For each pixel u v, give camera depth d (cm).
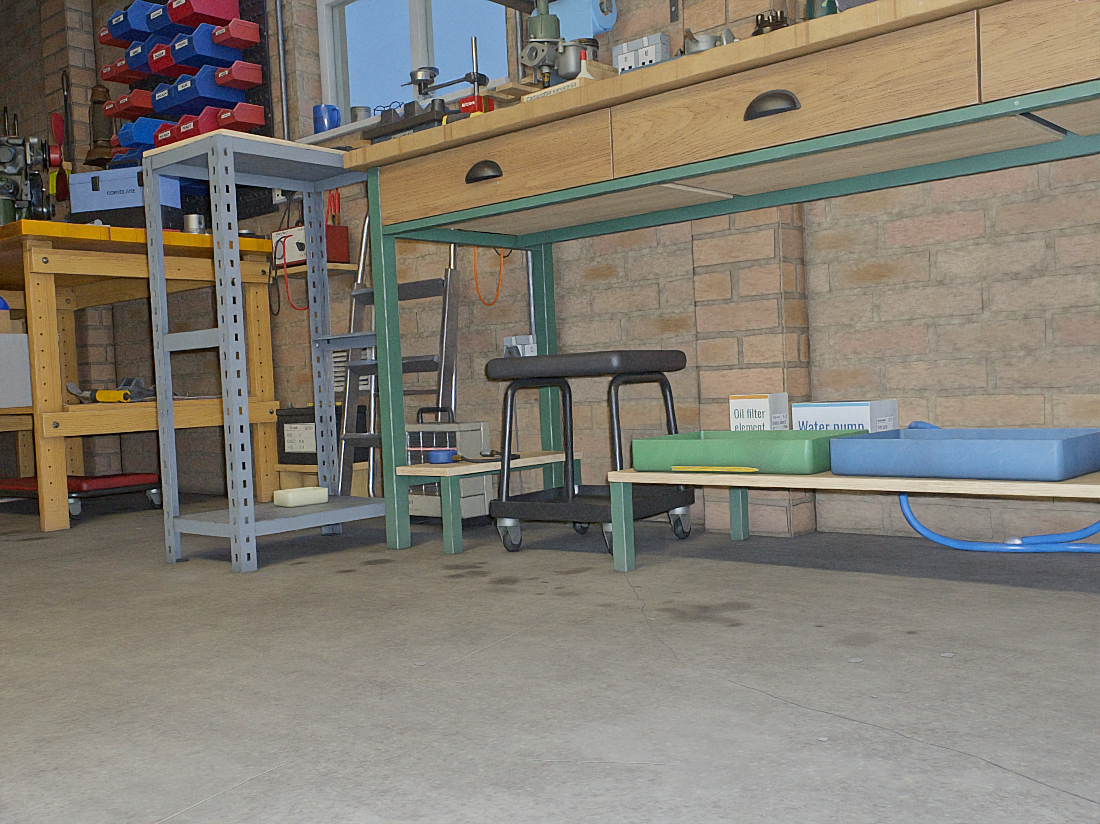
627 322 273.6
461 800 94.8
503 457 231.9
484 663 140.7
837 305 235.6
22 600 203.8
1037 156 191.6
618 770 100.2
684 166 187.5
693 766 100.3
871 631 148.2
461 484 269.6
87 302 432.4
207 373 404.5
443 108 230.6
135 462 443.5
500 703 122.8
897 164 202.2
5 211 337.6
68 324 439.6
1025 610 156.7
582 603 175.5
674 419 235.1
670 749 105.2
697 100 184.8
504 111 209.3
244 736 115.7
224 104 375.4
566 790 95.9
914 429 192.9
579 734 110.8
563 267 286.7
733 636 148.9
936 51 157.7
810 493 240.3
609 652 143.3
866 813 88.2
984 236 214.4
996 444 157.8
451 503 232.9
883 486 167.2
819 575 189.9
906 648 138.6
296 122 359.7
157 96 377.8
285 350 371.0
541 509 222.0
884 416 206.1
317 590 198.5
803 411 209.9
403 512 245.0
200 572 225.7
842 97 167.5
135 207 342.4
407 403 330.9
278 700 128.5
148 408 333.9
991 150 193.6
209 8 365.8
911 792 92.1
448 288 303.3
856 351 233.4
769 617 159.3
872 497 232.9
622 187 196.6
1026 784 92.9
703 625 156.2
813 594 174.2
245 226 382.5
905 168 207.3
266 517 232.7
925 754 100.9
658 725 112.5
